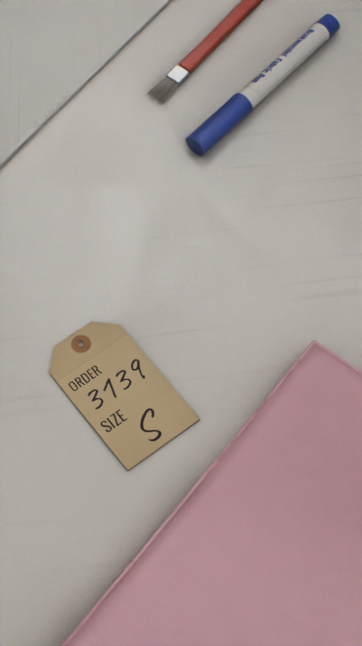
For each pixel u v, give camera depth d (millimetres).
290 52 822
